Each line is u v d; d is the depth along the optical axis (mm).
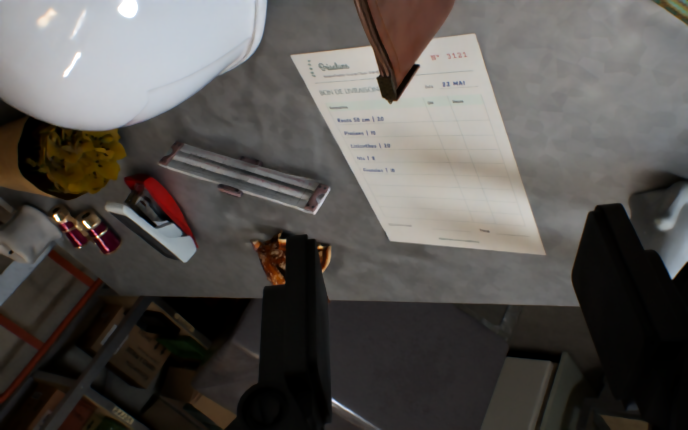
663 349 132
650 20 329
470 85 413
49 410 2273
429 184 511
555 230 485
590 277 161
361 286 703
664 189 404
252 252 765
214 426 2717
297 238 157
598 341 160
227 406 2089
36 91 337
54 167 635
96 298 2613
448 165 483
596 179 427
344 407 1553
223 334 1742
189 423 2766
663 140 380
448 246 567
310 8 426
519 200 477
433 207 531
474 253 557
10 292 1071
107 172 665
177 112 600
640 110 372
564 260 508
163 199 727
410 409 1608
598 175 424
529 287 558
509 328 1828
